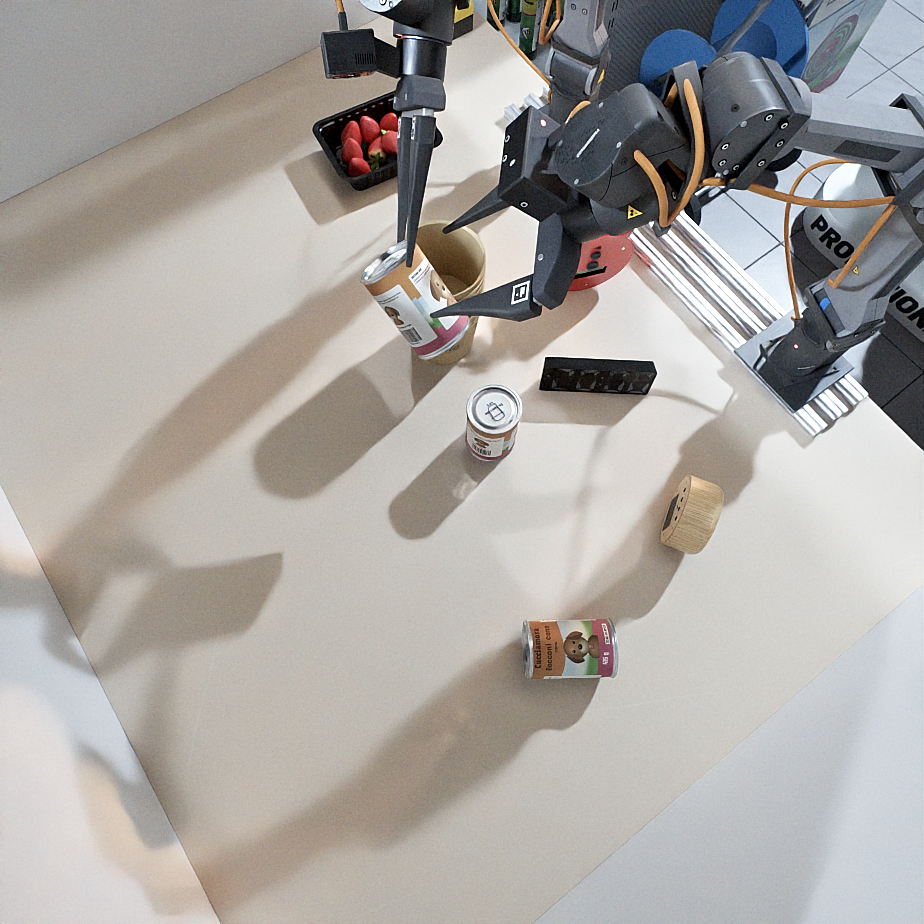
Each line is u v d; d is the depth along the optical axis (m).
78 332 1.014
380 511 0.919
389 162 1.128
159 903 0.671
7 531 0.863
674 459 0.947
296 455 0.947
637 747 0.818
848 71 2.400
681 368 0.997
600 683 0.843
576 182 0.456
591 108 0.451
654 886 0.633
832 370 0.963
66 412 0.968
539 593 0.881
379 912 0.757
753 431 0.963
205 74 1.133
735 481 0.936
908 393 1.960
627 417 0.969
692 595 0.881
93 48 0.996
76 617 0.868
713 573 0.892
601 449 0.952
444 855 0.777
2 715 0.628
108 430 0.959
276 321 1.022
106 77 1.040
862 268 0.760
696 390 0.985
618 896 0.666
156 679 0.842
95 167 1.123
